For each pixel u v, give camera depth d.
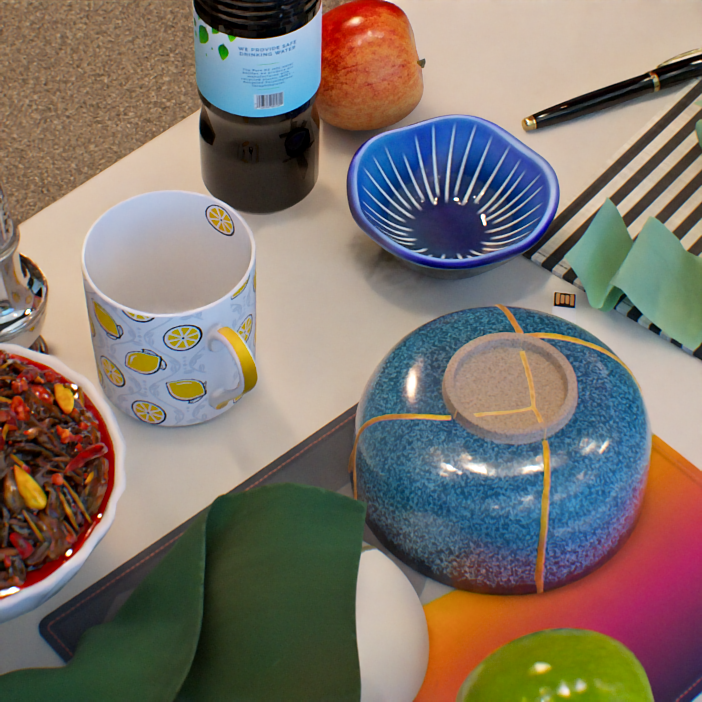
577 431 0.788
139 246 0.878
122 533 0.819
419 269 0.909
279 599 0.745
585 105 1.022
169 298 0.908
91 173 2.223
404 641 0.752
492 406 0.796
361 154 0.944
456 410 0.788
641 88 1.032
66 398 0.777
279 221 0.965
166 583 0.761
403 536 0.796
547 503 0.769
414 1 1.101
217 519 0.797
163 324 0.806
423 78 1.050
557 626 0.786
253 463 0.850
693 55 1.071
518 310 0.844
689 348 0.902
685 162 0.999
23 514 0.731
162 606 0.758
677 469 0.849
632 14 1.097
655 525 0.826
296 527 0.778
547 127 1.022
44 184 2.208
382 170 0.954
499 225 0.949
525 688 0.679
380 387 0.815
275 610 0.742
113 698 0.720
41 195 2.194
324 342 0.905
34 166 2.230
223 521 0.797
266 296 0.926
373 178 0.948
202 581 0.746
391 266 0.943
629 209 0.972
